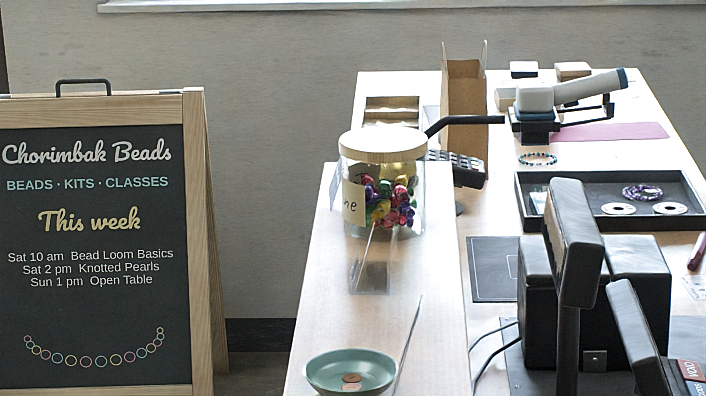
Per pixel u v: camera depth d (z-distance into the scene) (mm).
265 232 3874
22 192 3342
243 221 3865
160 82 3740
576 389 1430
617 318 1547
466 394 1327
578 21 3643
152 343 3375
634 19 3636
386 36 3675
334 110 3748
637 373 1444
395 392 1139
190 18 3678
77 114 3321
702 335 1911
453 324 1474
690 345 1883
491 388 1787
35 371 3378
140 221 3351
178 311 3369
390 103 3012
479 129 2515
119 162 3339
